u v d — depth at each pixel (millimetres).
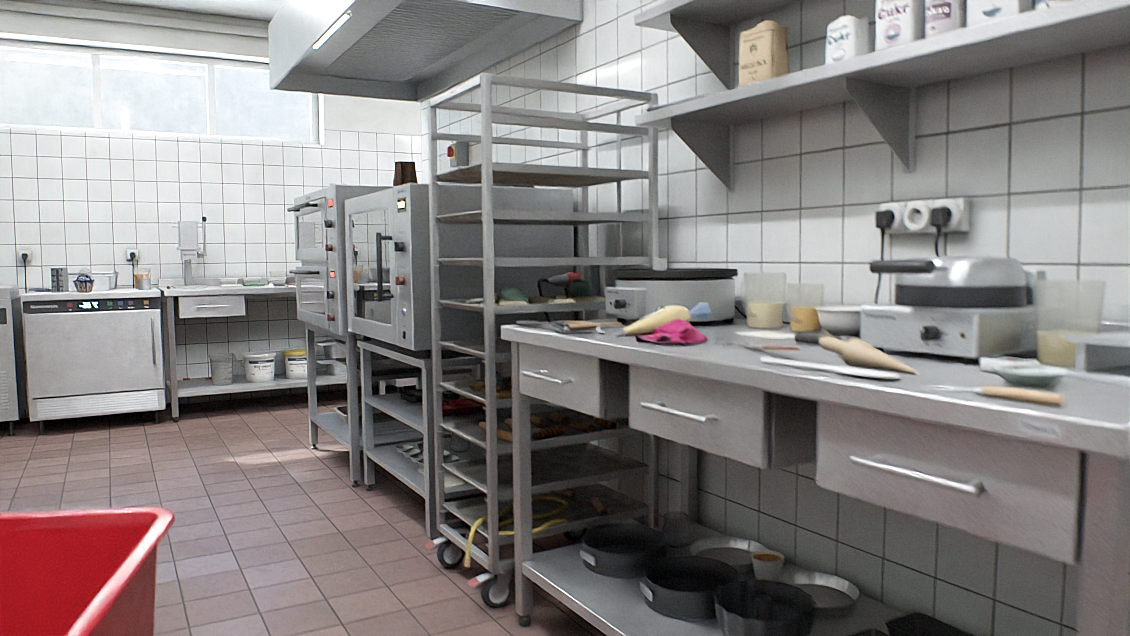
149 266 5711
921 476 1080
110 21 5490
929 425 1115
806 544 2228
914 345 1445
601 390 1876
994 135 1700
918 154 1866
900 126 1861
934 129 1826
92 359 4914
